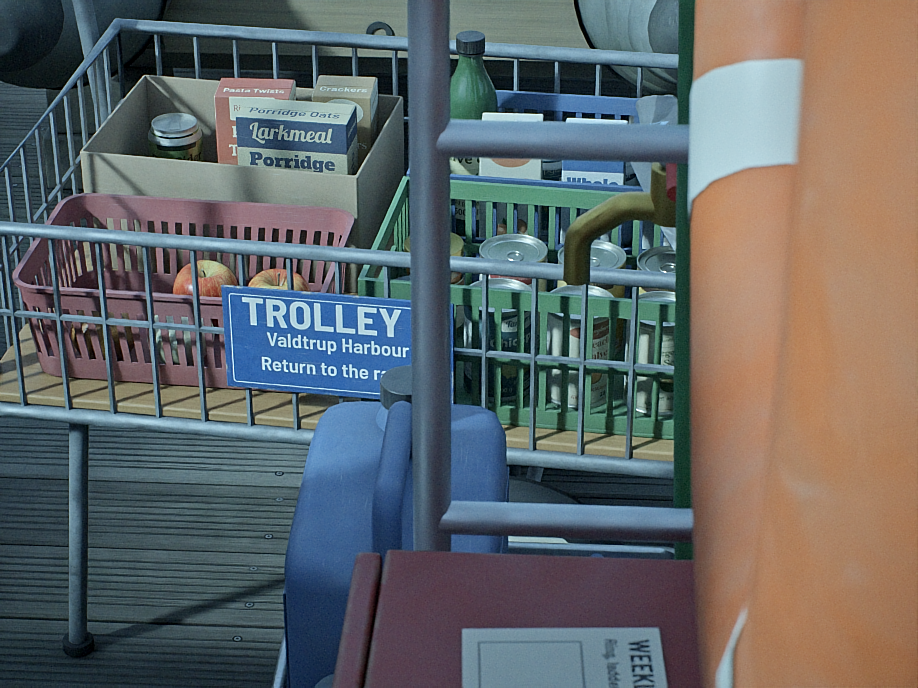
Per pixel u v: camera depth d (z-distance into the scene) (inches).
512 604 49.95
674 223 66.71
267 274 97.59
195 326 90.84
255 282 97.04
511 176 99.29
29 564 107.71
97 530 110.23
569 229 67.62
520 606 49.88
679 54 55.28
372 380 90.27
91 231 89.37
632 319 87.28
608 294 92.35
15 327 92.31
